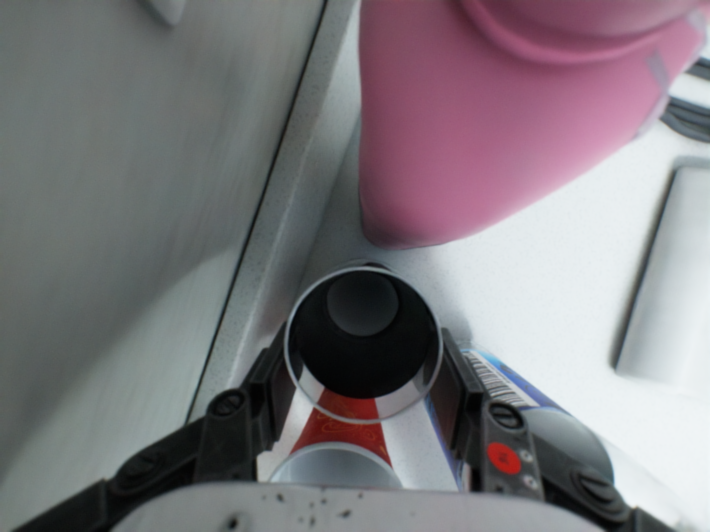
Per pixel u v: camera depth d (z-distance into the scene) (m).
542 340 0.231
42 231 0.051
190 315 0.111
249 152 0.112
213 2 0.071
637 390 0.230
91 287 0.065
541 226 0.228
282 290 0.178
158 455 0.067
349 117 0.197
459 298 0.232
